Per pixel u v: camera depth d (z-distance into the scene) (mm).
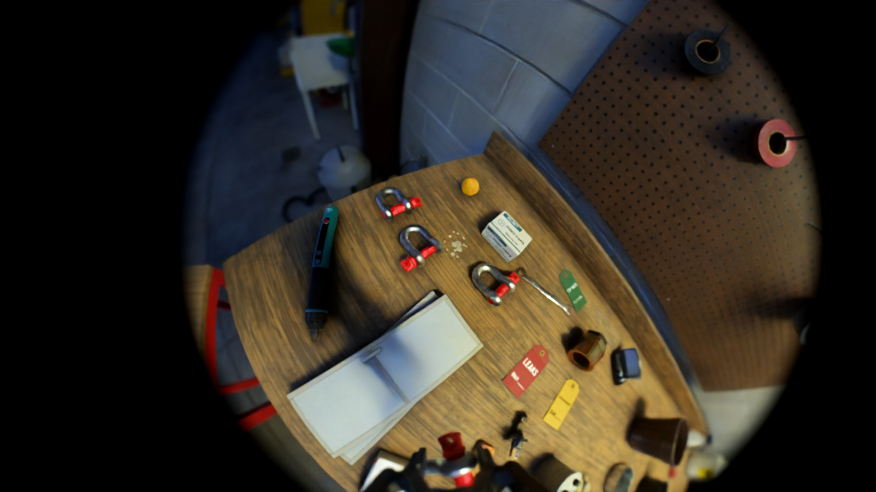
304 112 1193
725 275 252
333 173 768
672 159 265
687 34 126
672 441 210
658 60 188
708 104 169
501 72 433
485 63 444
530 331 380
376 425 166
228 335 357
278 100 1057
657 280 393
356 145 1348
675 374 420
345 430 140
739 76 103
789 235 120
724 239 237
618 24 202
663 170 288
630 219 388
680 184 273
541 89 395
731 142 168
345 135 1334
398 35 538
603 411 341
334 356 201
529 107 445
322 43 742
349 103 1528
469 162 548
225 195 565
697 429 379
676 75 183
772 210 142
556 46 306
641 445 271
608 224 436
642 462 277
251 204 696
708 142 200
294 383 145
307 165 1044
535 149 505
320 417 131
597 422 319
